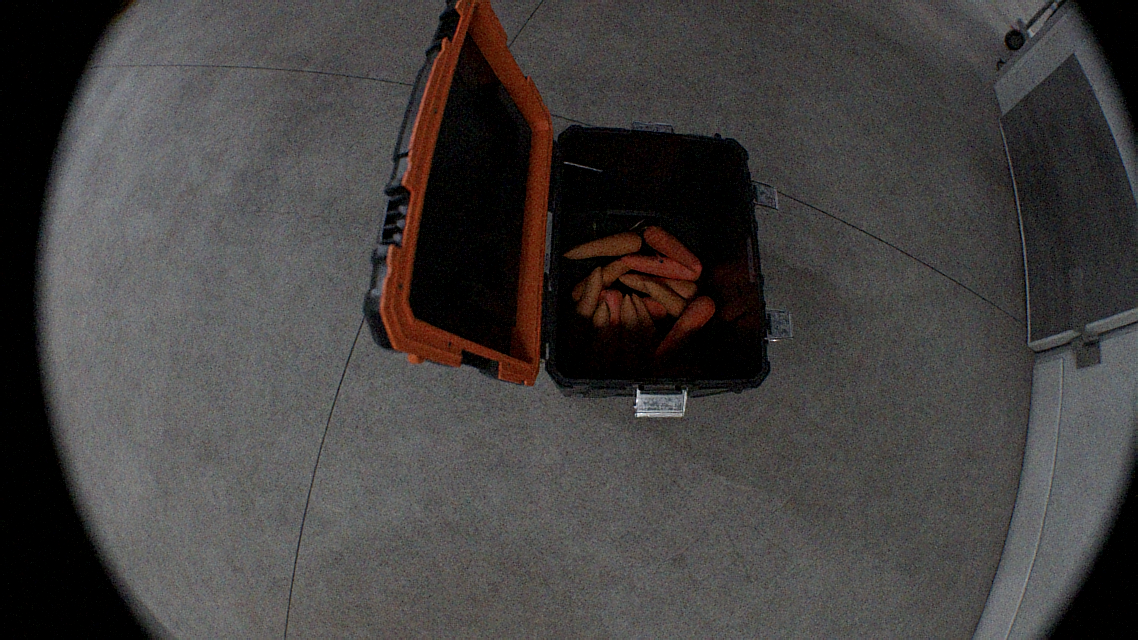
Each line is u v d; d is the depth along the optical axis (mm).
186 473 702
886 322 931
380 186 934
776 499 812
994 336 951
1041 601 533
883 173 1051
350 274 875
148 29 1137
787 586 758
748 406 861
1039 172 957
